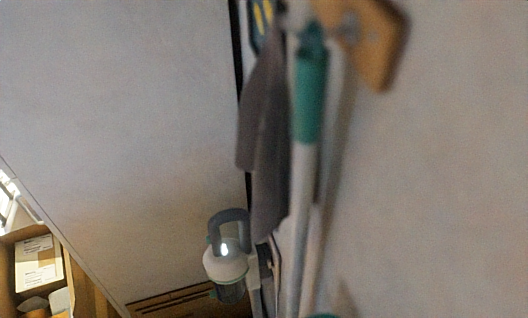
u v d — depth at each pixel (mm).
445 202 277
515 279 230
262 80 485
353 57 325
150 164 1015
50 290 1490
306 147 389
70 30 714
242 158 600
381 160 354
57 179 965
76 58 756
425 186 296
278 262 1032
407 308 376
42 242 1552
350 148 415
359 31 305
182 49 803
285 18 290
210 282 1565
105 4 698
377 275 428
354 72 363
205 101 916
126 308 1552
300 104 349
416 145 295
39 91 784
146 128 926
